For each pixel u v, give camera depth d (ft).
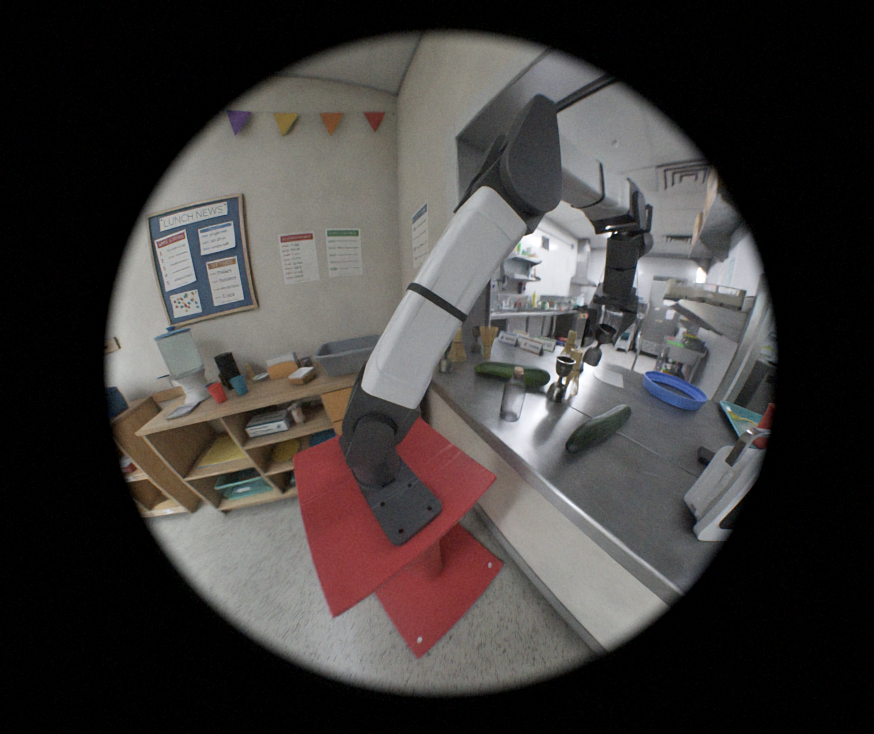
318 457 0.757
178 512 1.387
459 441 2.768
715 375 1.935
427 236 2.246
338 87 1.311
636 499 0.420
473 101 0.806
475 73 0.652
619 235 0.604
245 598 0.868
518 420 0.970
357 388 0.432
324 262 2.784
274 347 2.803
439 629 1.077
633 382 1.251
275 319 2.664
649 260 8.943
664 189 2.764
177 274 1.372
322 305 3.051
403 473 0.685
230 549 1.371
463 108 0.953
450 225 0.415
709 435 0.525
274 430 2.255
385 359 0.442
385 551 0.416
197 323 1.843
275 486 2.322
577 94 0.473
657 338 8.740
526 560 1.638
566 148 0.324
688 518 0.267
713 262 2.831
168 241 1.094
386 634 0.995
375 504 0.547
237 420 1.941
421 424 1.028
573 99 0.519
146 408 1.300
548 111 0.222
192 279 1.560
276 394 2.098
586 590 0.837
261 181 1.632
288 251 2.379
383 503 0.568
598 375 1.415
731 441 0.416
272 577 1.284
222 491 2.035
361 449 0.473
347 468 0.719
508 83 0.534
